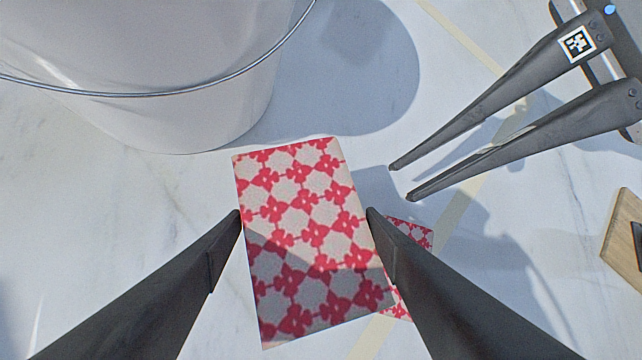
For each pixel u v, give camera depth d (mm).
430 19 463
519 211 391
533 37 524
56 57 134
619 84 141
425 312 86
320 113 354
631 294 399
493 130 425
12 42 126
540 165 429
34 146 262
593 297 380
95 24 117
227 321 260
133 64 145
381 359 286
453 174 148
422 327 88
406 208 345
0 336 218
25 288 230
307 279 134
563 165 442
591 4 147
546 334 63
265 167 157
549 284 367
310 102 355
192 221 278
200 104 205
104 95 158
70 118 277
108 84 158
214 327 256
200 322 254
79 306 236
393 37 428
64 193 257
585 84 523
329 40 393
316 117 350
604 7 142
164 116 205
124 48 133
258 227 142
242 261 279
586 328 362
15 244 237
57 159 263
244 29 161
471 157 158
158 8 119
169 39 137
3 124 260
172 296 79
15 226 240
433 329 81
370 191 339
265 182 153
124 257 254
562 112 146
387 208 338
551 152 444
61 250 244
